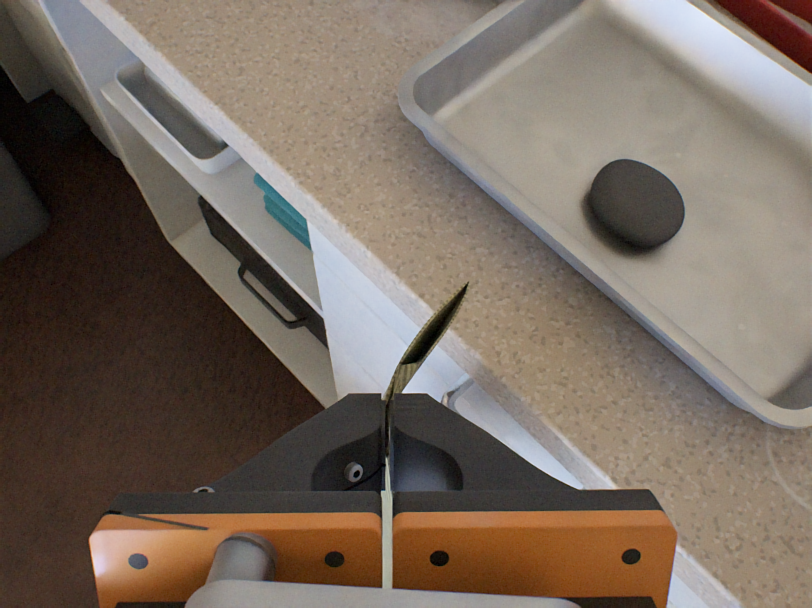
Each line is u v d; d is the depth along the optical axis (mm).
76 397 1258
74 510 1180
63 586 1132
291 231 823
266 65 426
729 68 415
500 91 421
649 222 371
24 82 1475
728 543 322
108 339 1304
